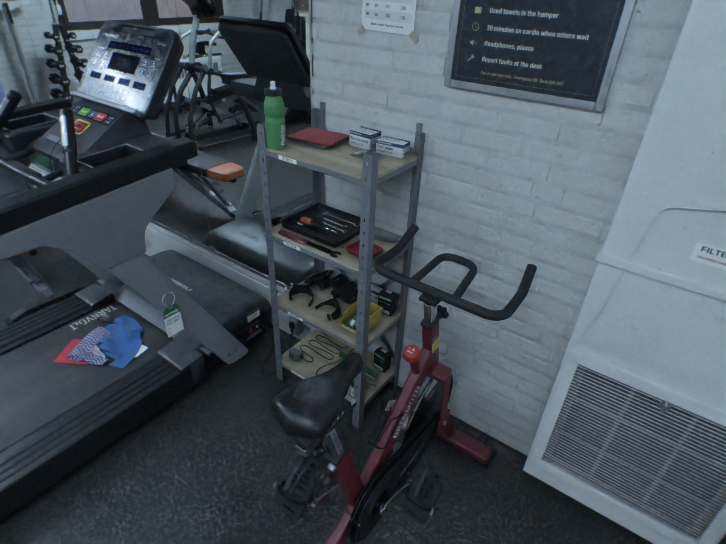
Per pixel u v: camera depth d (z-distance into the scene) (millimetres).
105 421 1886
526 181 1564
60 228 1458
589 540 1775
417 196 1829
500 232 1699
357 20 1687
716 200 1072
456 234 1816
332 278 2322
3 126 1894
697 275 1159
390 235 1909
